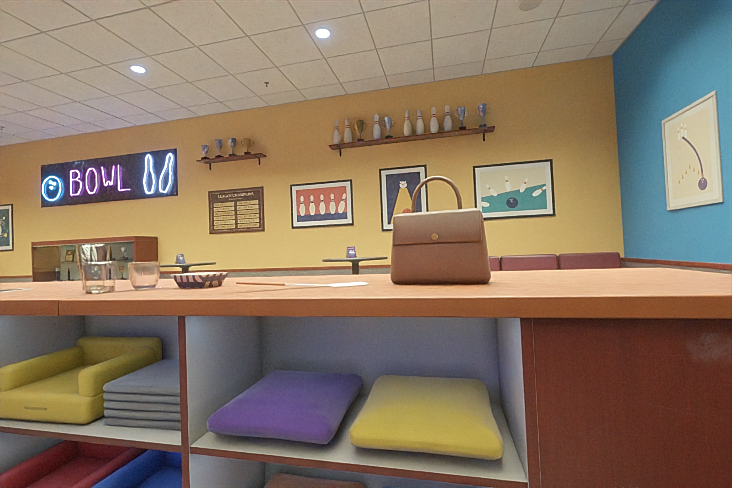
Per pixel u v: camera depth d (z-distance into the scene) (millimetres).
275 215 5094
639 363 595
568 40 3773
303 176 5001
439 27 3459
